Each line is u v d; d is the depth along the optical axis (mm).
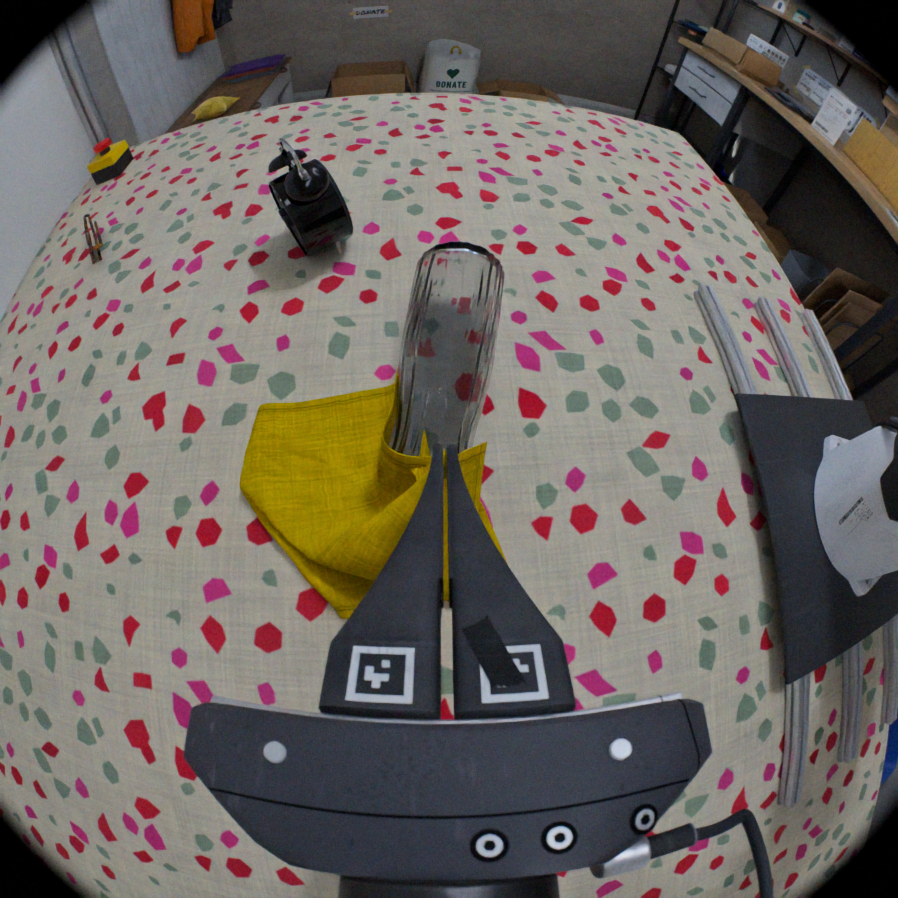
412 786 72
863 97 627
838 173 701
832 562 289
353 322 382
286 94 1734
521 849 58
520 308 400
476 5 1439
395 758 78
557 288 414
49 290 398
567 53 1736
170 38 883
